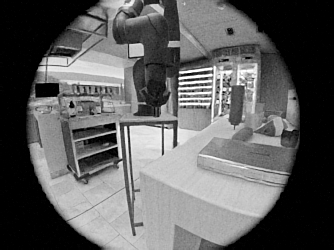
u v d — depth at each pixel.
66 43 1.916
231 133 0.456
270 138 0.380
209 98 3.763
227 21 1.818
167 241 0.207
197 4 1.478
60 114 1.465
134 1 0.439
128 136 1.097
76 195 1.238
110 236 0.821
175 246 0.211
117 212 1.072
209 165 0.211
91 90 4.331
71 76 3.792
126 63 4.727
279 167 0.156
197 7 1.548
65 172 1.620
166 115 0.856
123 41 0.392
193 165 0.232
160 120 0.718
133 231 0.836
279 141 0.345
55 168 1.499
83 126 1.297
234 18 1.689
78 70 3.951
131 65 5.034
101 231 0.855
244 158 0.196
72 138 1.292
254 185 0.163
